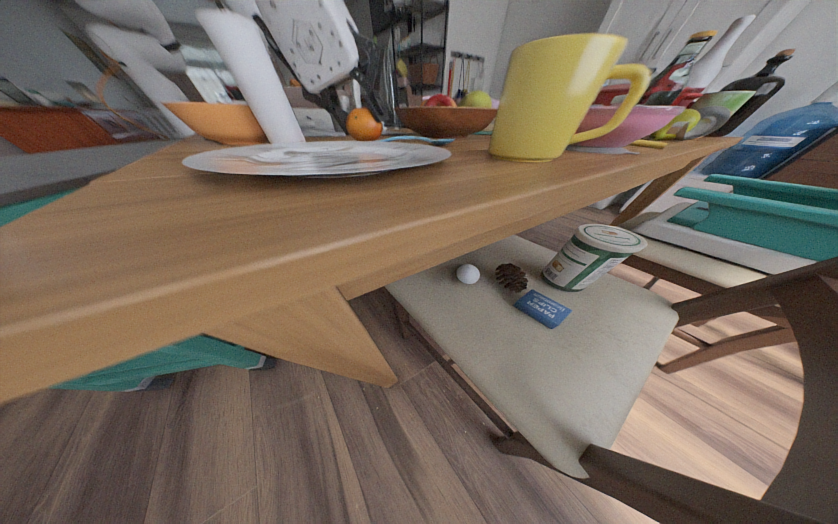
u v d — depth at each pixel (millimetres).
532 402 228
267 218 82
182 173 142
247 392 575
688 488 127
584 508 411
